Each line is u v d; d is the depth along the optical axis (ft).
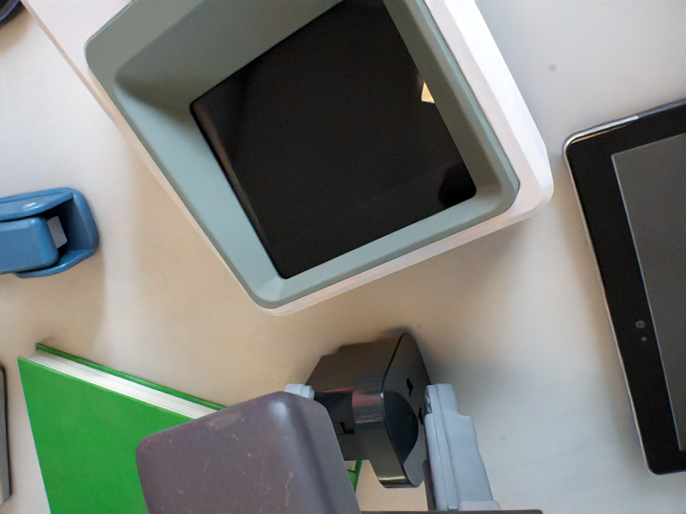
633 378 0.739
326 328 0.887
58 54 0.825
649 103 0.622
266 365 0.955
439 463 0.605
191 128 0.629
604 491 0.861
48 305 1.061
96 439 1.095
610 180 0.648
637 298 0.694
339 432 0.796
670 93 0.611
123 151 0.863
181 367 1.019
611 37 0.606
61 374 1.043
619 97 0.630
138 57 0.554
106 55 0.559
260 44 0.569
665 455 0.771
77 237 0.928
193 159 0.622
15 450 1.321
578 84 0.638
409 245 0.574
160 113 0.608
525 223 0.725
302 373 0.939
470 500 0.547
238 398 1.008
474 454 0.612
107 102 0.597
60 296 1.040
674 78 0.603
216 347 0.972
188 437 0.236
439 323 0.824
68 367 1.077
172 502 0.228
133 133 0.610
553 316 0.766
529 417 0.845
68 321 1.061
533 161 0.534
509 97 0.510
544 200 0.553
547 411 0.831
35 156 0.920
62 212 0.915
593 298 0.739
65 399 1.072
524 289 0.763
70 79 0.837
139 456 0.238
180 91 0.609
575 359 0.783
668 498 0.831
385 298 0.833
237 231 0.638
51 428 1.129
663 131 0.608
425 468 0.703
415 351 0.831
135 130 0.592
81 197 0.907
